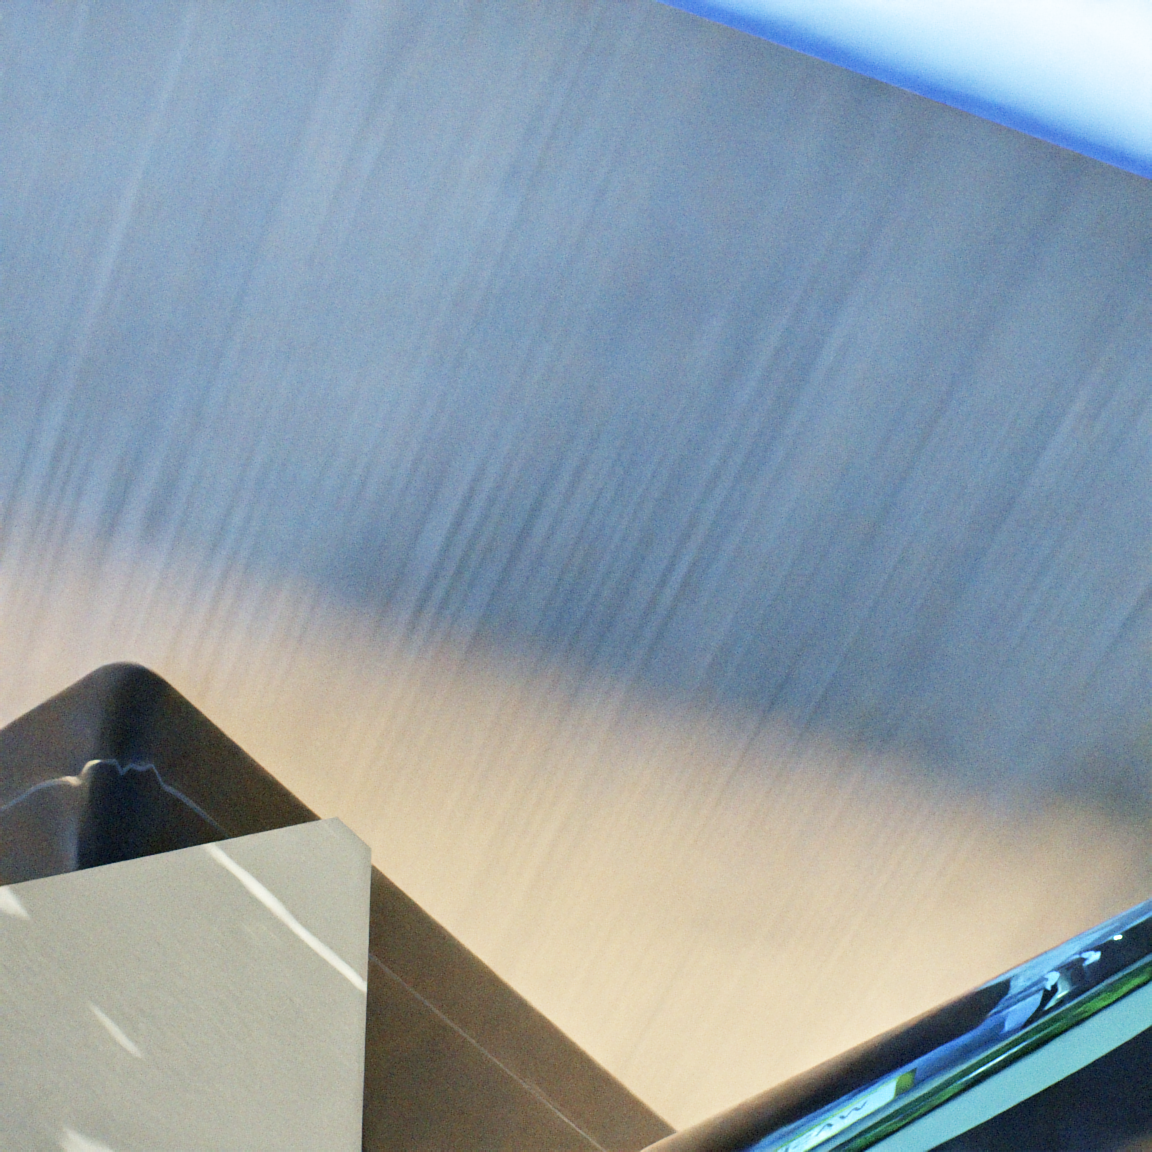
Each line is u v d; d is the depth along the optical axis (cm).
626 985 11.9
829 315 9.9
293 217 9.6
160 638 10.7
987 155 9.5
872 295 9.8
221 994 7.1
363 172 9.5
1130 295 9.8
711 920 11.7
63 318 9.8
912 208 9.6
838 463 10.3
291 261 9.7
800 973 11.9
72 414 10.0
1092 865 11.5
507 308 9.8
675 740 11.1
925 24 5.8
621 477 10.3
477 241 9.6
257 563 10.5
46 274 9.7
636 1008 12.0
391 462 10.2
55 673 10.8
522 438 10.2
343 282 9.7
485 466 10.2
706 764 11.1
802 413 10.1
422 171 9.5
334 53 9.2
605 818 11.3
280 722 11.0
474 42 9.2
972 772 11.2
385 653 10.8
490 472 10.2
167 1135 6.1
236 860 8.1
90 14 9.1
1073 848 11.5
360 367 10.0
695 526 10.4
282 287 9.7
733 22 5.9
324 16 9.1
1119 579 10.6
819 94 9.3
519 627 10.7
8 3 9.0
